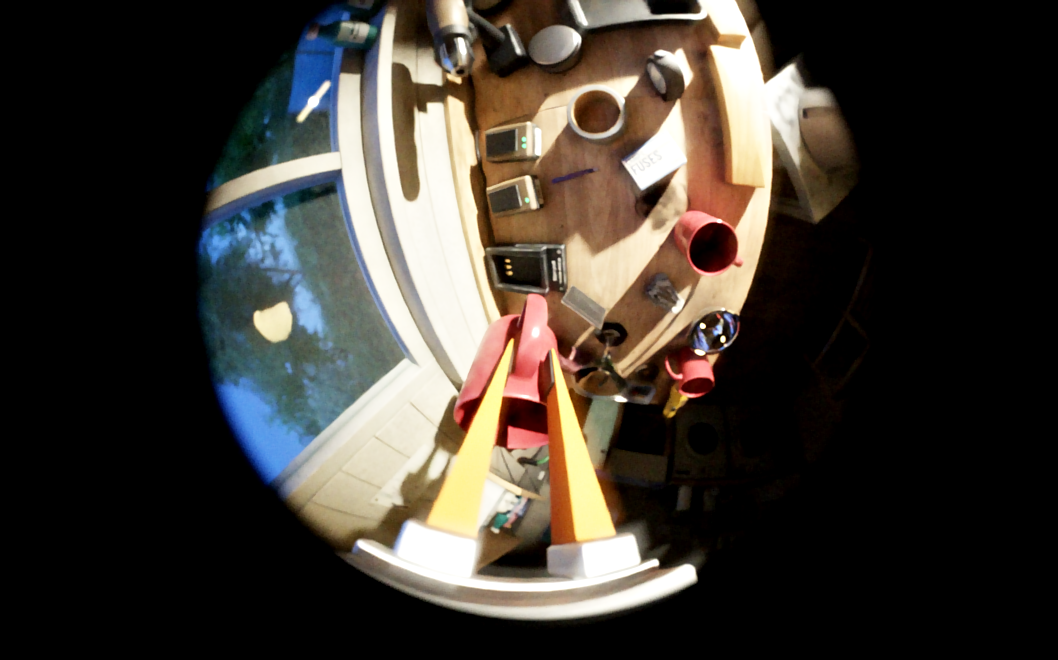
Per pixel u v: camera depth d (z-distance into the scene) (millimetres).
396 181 200
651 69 155
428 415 328
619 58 185
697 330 327
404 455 250
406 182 269
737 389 1130
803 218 214
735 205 215
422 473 274
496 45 202
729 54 81
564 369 469
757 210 194
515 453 734
